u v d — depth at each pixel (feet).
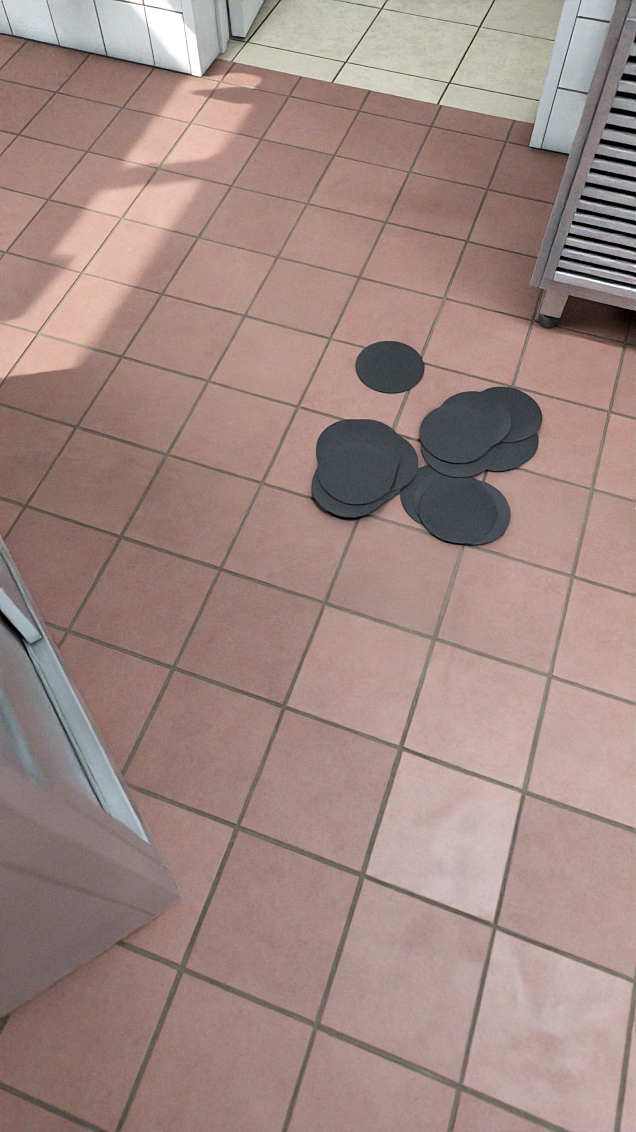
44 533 4.561
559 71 5.804
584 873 3.647
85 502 4.667
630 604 4.330
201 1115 3.200
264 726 3.992
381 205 6.002
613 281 4.698
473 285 5.571
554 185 6.112
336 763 3.899
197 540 4.536
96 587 4.386
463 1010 3.378
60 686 3.583
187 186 6.115
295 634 4.243
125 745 3.946
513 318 5.411
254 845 3.709
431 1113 3.202
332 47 7.068
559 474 4.762
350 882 3.628
